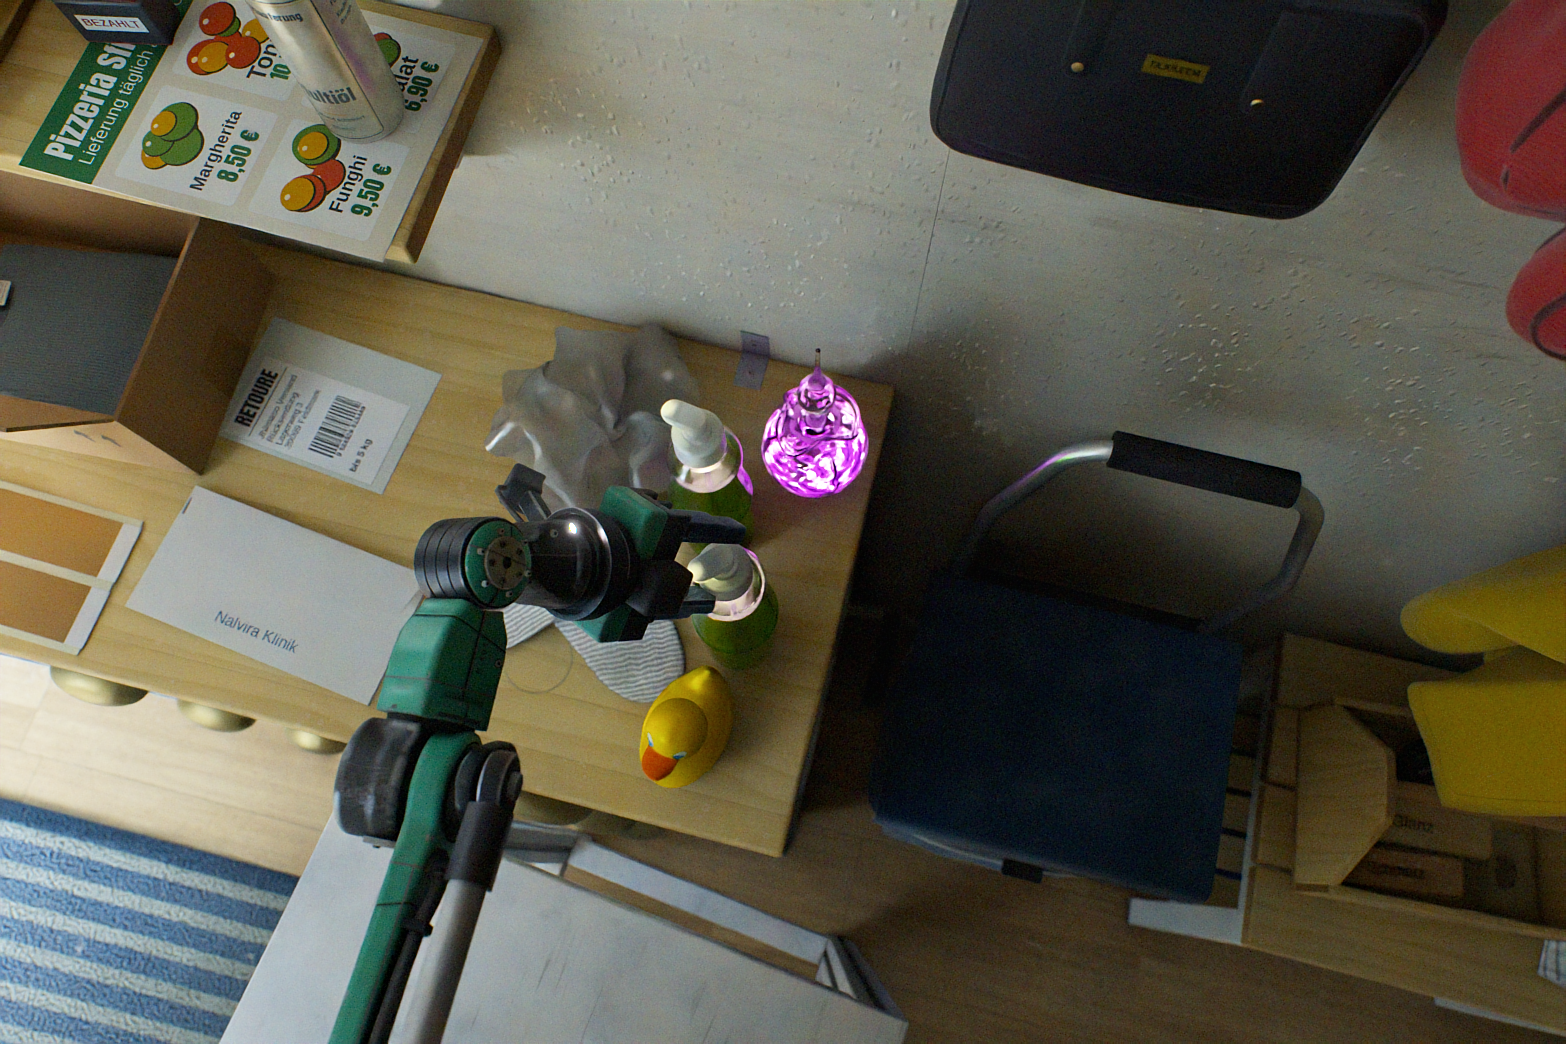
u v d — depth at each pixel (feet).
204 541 2.833
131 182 1.869
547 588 1.650
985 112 1.522
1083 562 3.987
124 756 5.339
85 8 1.876
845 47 1.813
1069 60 1.375
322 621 2.769
